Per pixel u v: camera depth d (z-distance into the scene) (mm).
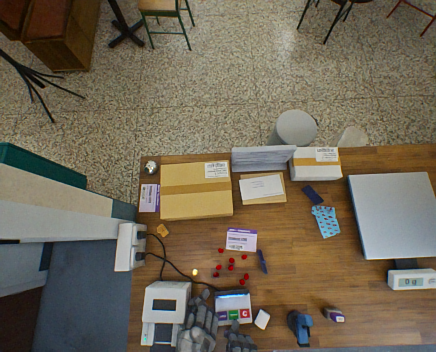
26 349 1654
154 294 899
